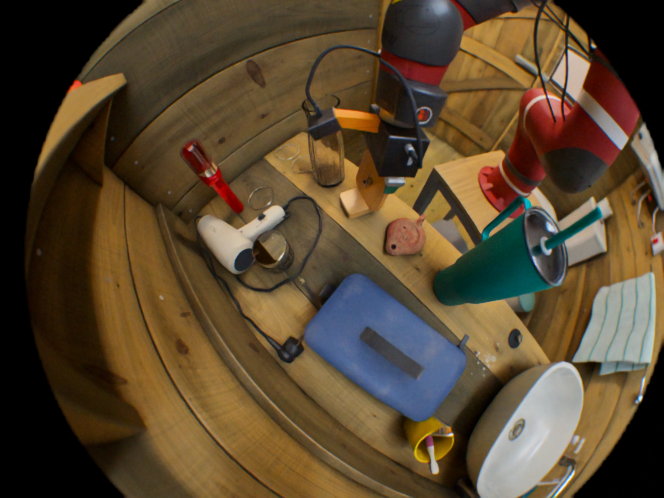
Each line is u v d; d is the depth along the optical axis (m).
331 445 0.205
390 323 0.249
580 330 0.426
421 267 0.391
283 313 0.361
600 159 0.085
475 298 0.249
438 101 0.161
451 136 1.454
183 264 0.274
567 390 0.200
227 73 0.233
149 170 0.244
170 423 0.077
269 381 0.250
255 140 0.430
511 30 0.312
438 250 0.403
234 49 0.195
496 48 0.525
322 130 0.229
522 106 0.226
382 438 0.283
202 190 0.406
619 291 0.219
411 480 0.204
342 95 0.510
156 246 0.246
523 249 0.141
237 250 0.321
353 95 0.539
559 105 0.134
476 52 0.656
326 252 0.400
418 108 0.170
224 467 0.080
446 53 0.116
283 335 0.348
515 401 0.196
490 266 0.195
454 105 1.184
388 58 0.146
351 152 0.812
